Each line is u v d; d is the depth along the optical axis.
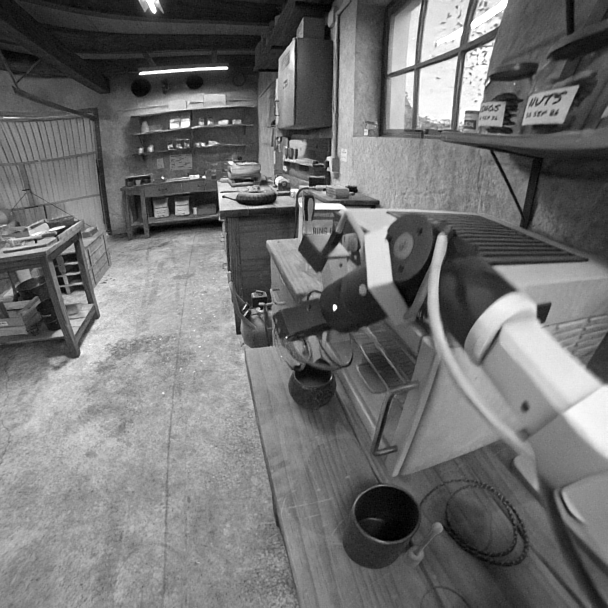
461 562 0.317
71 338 1.878
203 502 1.144
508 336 0.163
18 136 3.798
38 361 1.880
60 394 1.621
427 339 0.331
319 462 0.477
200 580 0.861
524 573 0.305
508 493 0.392
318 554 0.341
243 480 1.254
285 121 1.871
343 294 0.310
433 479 0.433
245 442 1.442
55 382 1.709
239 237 2.007
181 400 1.673
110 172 4.415
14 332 1.883
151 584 0.837
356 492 0.425
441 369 0.333
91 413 1.522
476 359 0.186
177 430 1.483
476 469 0.439
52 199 4.375
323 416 0.566
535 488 0.379
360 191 1.519
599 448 0.105
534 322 0.173
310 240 0.350
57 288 1.724
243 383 1.815
